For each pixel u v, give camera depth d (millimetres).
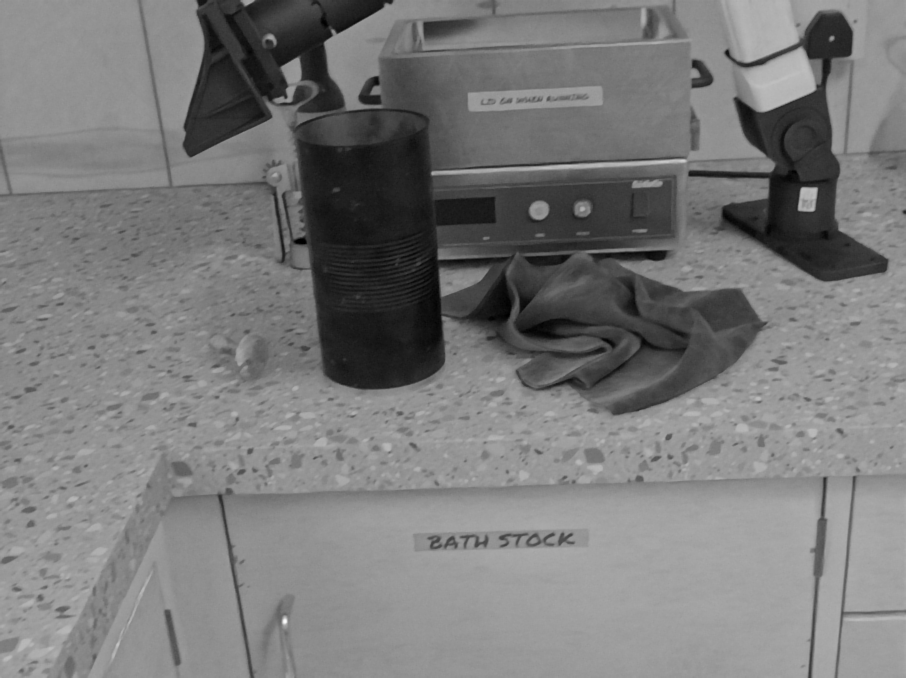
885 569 911
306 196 877
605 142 1075
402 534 915
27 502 816
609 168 1085
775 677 957
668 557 913
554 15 1184
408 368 917
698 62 1150
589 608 937
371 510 907
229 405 926
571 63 1046
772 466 851
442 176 1096
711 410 869
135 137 1425
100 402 945
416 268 891
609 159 1082
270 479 875
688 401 884
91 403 944
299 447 863
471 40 1198
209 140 990
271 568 934
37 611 705
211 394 945
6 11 1368
